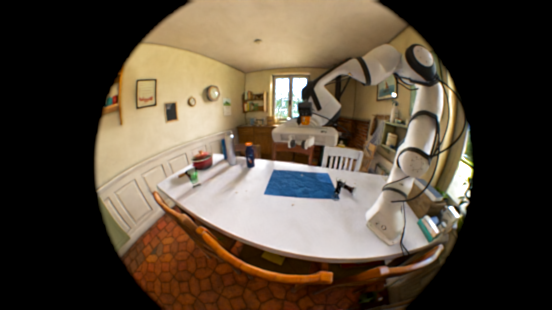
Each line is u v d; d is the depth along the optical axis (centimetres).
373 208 38.6
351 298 39.7
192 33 49.2
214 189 58.6
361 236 33.0
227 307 34.5
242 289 52.5
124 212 38.9
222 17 42.9
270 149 268.0
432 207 23.8
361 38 66.9
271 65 204.5
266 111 274.4
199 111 152.4
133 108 45.3
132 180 57.3
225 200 51.6
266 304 43.1
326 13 43.3
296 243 33.6
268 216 44.9
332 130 29.8
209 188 58.9
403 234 25.6
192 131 148.7
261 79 243.1
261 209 48.4
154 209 85.5
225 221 40.0
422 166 16.0
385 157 108.8
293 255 30.7
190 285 40.4
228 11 36.5
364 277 17.9
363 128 173.6
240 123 283.2
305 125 34.7
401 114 74.0
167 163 110.4
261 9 43.1
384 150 102.6
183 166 139.4
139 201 64.3
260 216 44.6
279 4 37.3
